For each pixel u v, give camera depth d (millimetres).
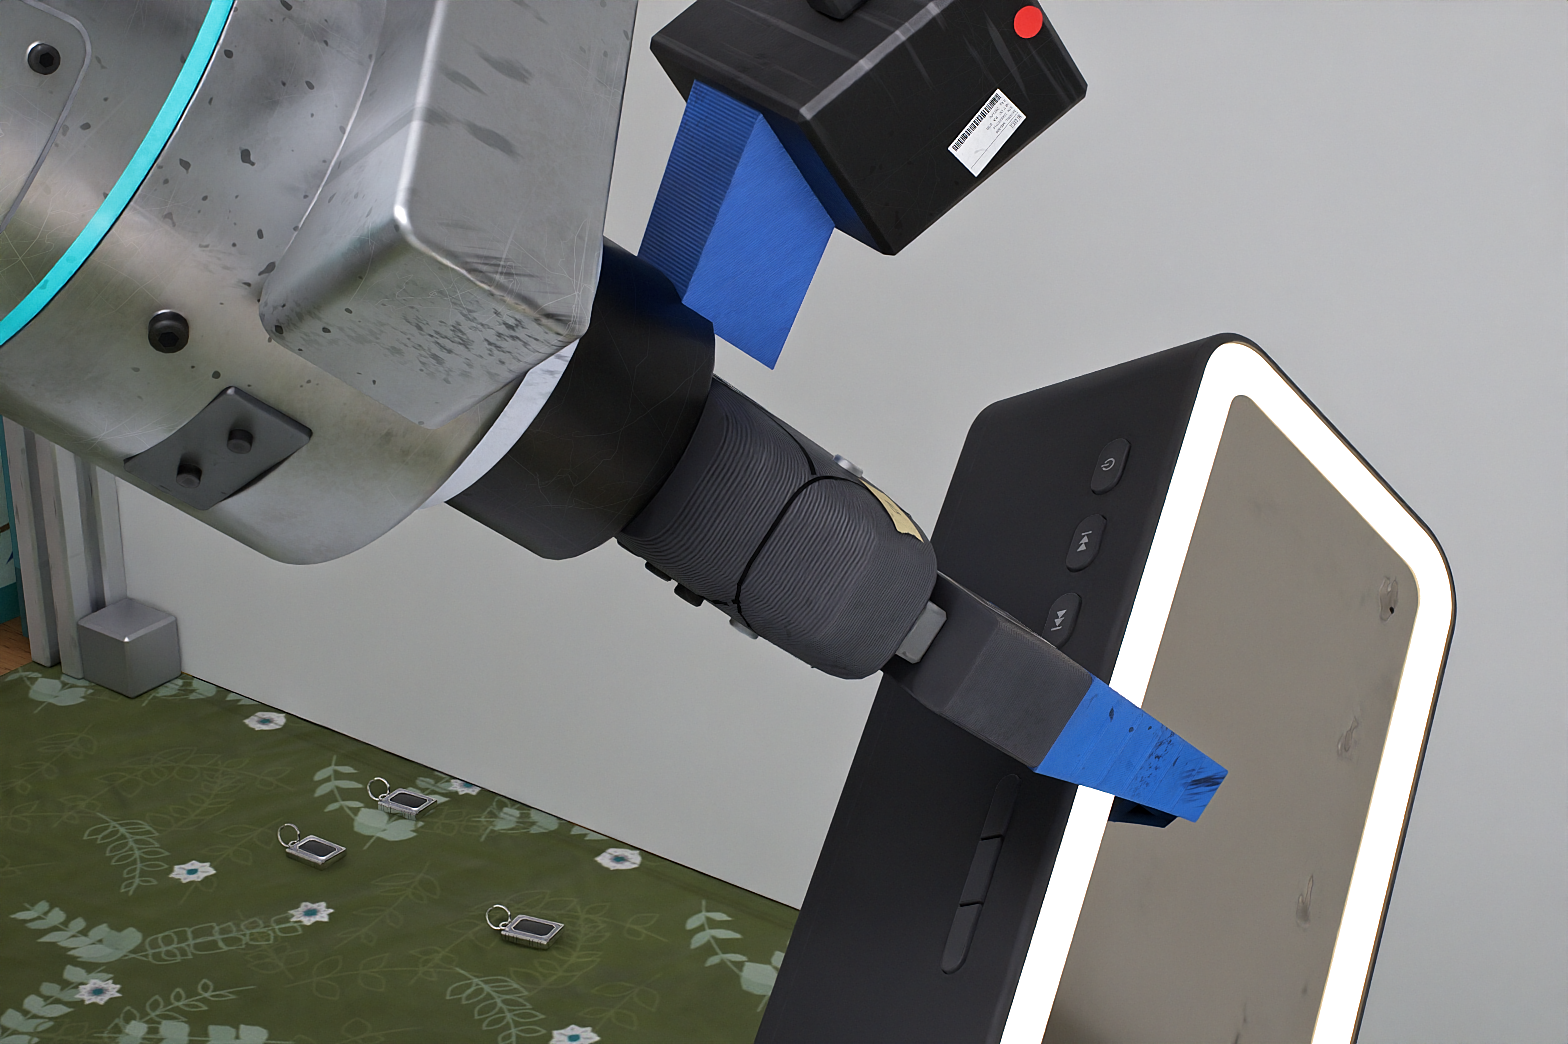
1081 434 650
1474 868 955
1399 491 929
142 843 1189
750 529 541
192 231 484
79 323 488
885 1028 577
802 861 1129
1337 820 641
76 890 1159
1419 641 672
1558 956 947
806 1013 595
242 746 1257
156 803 1217
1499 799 942
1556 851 935
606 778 1178
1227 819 617
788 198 564
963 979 571
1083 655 605
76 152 473
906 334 1023
